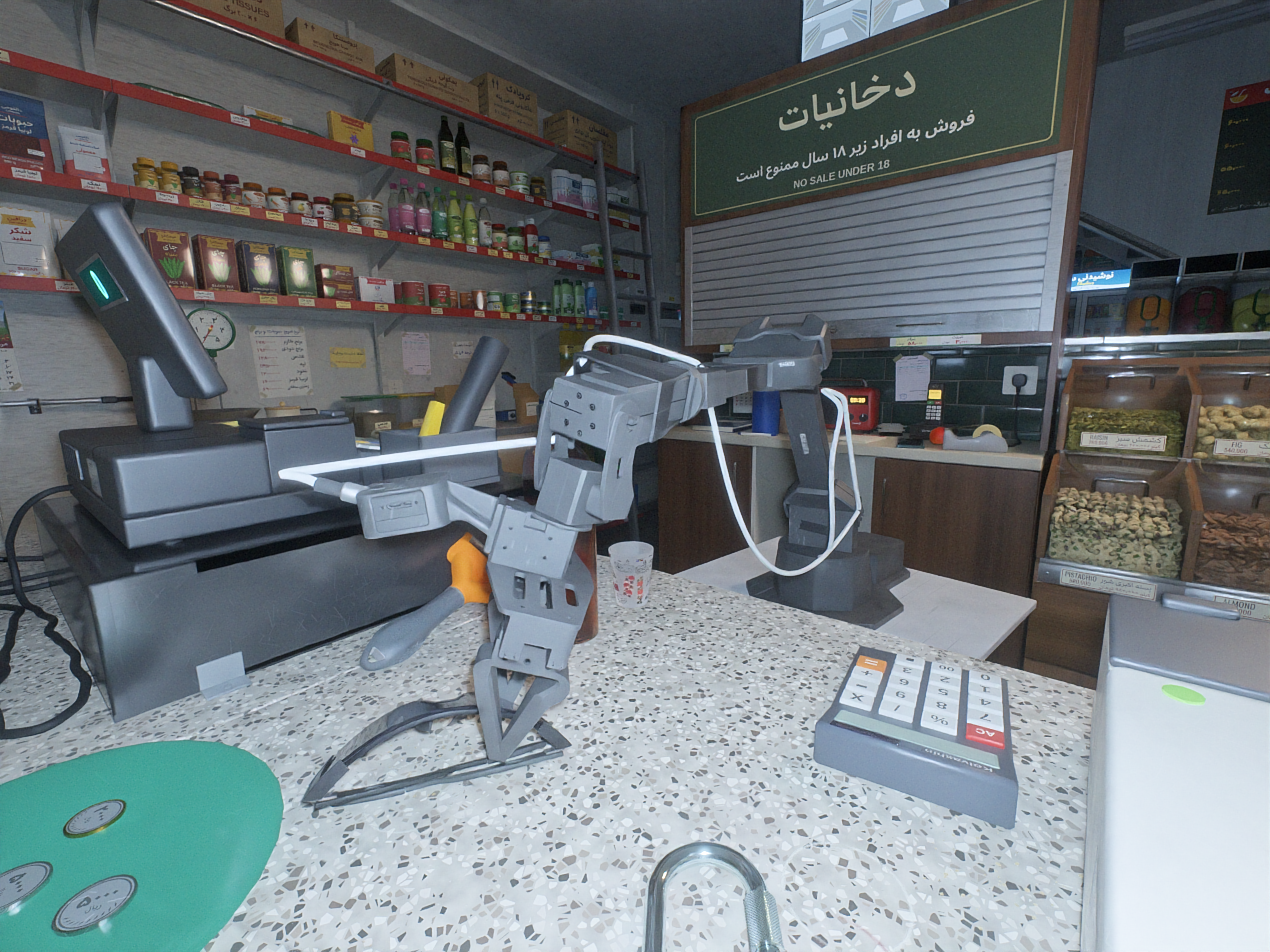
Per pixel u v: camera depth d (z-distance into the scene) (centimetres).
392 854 29.0
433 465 54.4
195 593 43.1
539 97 313.3
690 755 35.9
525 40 307.4
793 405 66.8
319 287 225.0
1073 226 141.1
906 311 168.6
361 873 27.9
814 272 184.3
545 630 27.8
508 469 283.7
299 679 45.6
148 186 181.2
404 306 247.1
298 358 243.4
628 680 44.6
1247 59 307.6
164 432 58.8
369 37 250.9
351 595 52.3
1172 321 315.6
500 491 64.9
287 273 213.4
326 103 240.4
